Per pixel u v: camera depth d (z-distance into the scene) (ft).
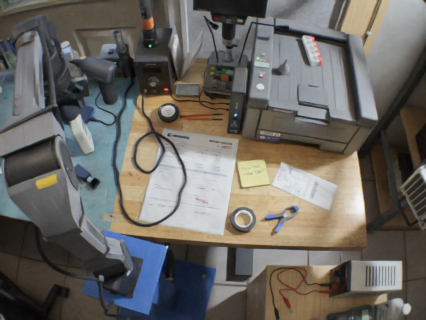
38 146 1.157
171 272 2.959
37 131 1.164
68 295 4.700
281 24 2.843
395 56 3.696
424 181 1.925
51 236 1.251
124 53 2.784
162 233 2.564
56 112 1.238
